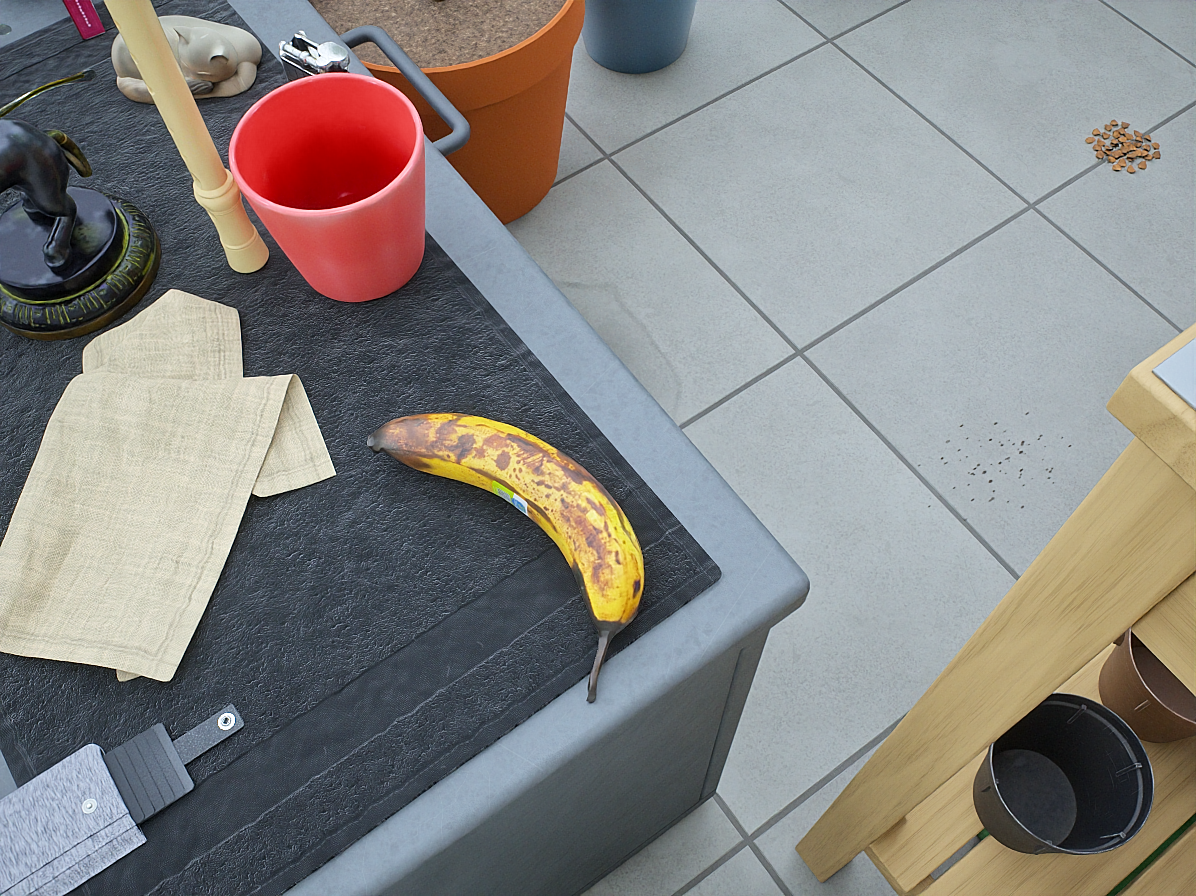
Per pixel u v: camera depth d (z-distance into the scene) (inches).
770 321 50.43
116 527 21.84
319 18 30.32
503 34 45.15
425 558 21.55
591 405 23.48
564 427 23.02
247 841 18.86
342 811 19.09
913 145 55.92
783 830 38.88
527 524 21.88
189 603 20.93
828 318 50.40
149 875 18.59
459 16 45.82
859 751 40.29
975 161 55.31
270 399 22.94
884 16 61.14
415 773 19.40
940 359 49.09
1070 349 49.20
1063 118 56.73
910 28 60.58
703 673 21.13
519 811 21.88
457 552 21.60
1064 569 14.92
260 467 22.33
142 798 19.10
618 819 30.11
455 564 21.47
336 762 19.53
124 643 20.27
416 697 20.12
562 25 44.28
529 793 19.83
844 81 58.47
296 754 19.62
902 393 48.21
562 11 43.96
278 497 22.33
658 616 20.81
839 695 41.36
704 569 21.29
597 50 58.44
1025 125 56.51
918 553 44.27
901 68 58.91
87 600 21.07
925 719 21.98
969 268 51.72
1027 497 45.43
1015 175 54.72
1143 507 12.81
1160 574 13.19
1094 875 29.91
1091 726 29.18
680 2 55.00
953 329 49.92
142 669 19.99
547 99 47.47
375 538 21.80
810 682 41.65
